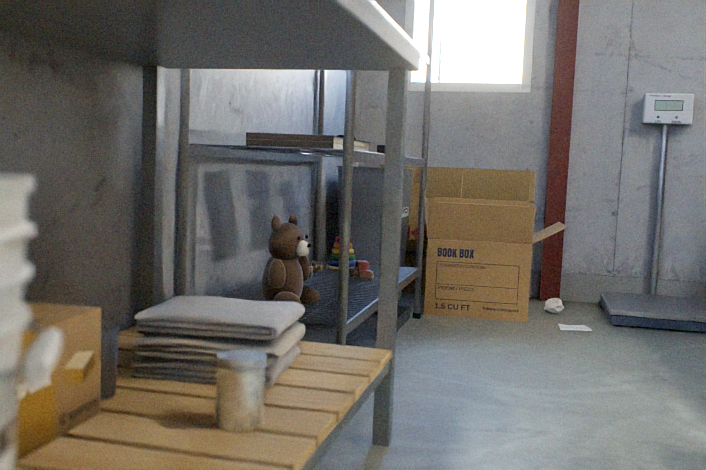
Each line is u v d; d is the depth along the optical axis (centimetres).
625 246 342.0
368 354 150.3
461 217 292.9
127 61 158.5
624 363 236.3
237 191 224.6
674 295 338.7
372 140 366.1
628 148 338.4
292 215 203.7
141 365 127.1
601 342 264.8
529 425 174.4
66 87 141.8
